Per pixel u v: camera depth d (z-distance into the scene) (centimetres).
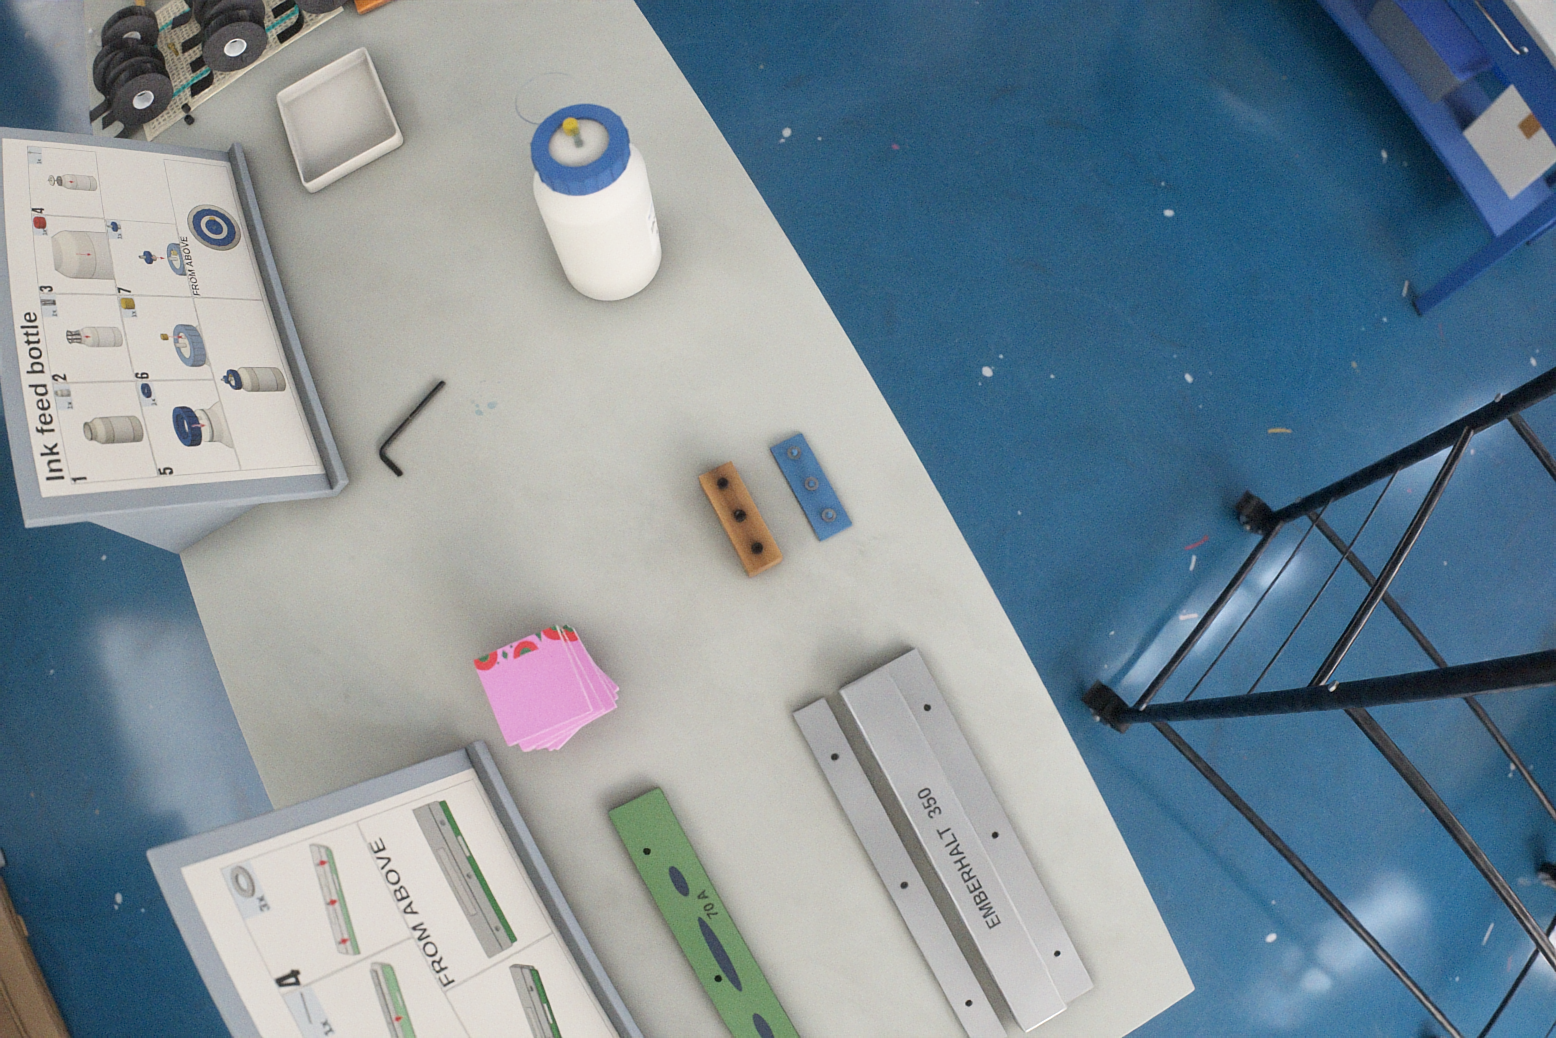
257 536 87.9
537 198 78.0
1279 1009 156.2
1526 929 84.6
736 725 84.7
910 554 87.9
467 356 91.7
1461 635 171.7
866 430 90.2
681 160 96.2
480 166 96.2
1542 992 153.1
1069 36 200.5
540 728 78.0
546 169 72.6
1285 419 181.2
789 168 191.5
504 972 72.5
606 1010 77.4
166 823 163.0
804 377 91.3
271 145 97.4
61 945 156.0
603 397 90.8
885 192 190.5
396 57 99.7
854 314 184.7
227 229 90.8
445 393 90.9
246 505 87.1
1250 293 187.0
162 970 156.3
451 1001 67.3
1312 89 199.9
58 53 204.7
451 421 90.3
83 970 155.1
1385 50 184.4
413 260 93.9
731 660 85.9
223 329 84.9
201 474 75.8
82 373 69.4
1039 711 84.9
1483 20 126.0
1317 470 179.0
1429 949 157.4
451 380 91.2
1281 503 177.5
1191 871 162.8
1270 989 157.2
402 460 89.5
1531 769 165.0
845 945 80.6
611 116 73.7
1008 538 175.9
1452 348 185.6
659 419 90.4
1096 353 183.5
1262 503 170.5
